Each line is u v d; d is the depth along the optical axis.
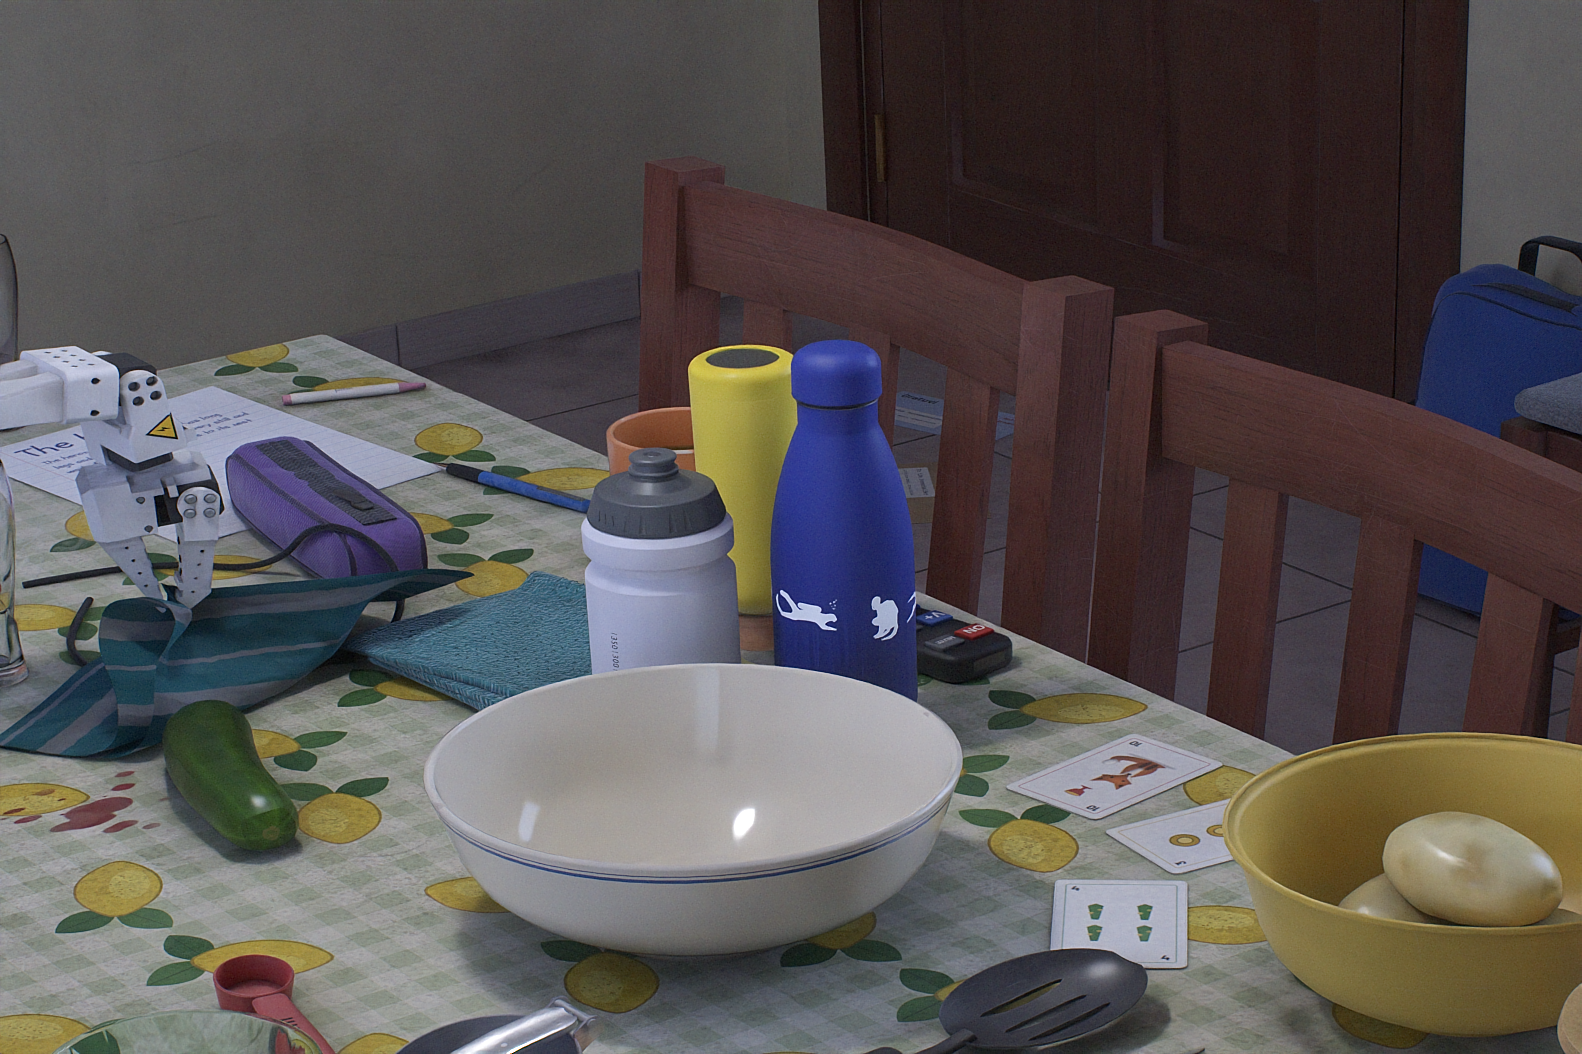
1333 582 4.088
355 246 4.724
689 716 2.016
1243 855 1.787
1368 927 1.731
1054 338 2.369
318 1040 1.817
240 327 4.677
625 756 2.013
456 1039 1.699
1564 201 3.981
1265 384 2.241
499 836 1.954
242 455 2.451
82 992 1.888
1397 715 2.237
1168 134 4.458
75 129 4.459
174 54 4.494
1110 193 4.555
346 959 1.912
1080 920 1.923
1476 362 3.903
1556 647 3.512
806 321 4.945
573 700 2.000
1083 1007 1.831
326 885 1.988
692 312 2.677
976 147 4.733
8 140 4.418
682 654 2.058
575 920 1.836
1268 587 2.287
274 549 2.425
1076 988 1.845
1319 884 1.885
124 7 4.436
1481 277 3.912
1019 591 2.451
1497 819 1.898
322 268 4.710
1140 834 2.011
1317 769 1.879
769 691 2.009
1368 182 4.206
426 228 4.771
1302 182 4.302
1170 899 1.941
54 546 2.442
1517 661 2.136
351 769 2.118
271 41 4.557
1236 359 2.266
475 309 4.840
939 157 4.790
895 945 1.908
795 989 1.869
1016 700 2.176
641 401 2.723
